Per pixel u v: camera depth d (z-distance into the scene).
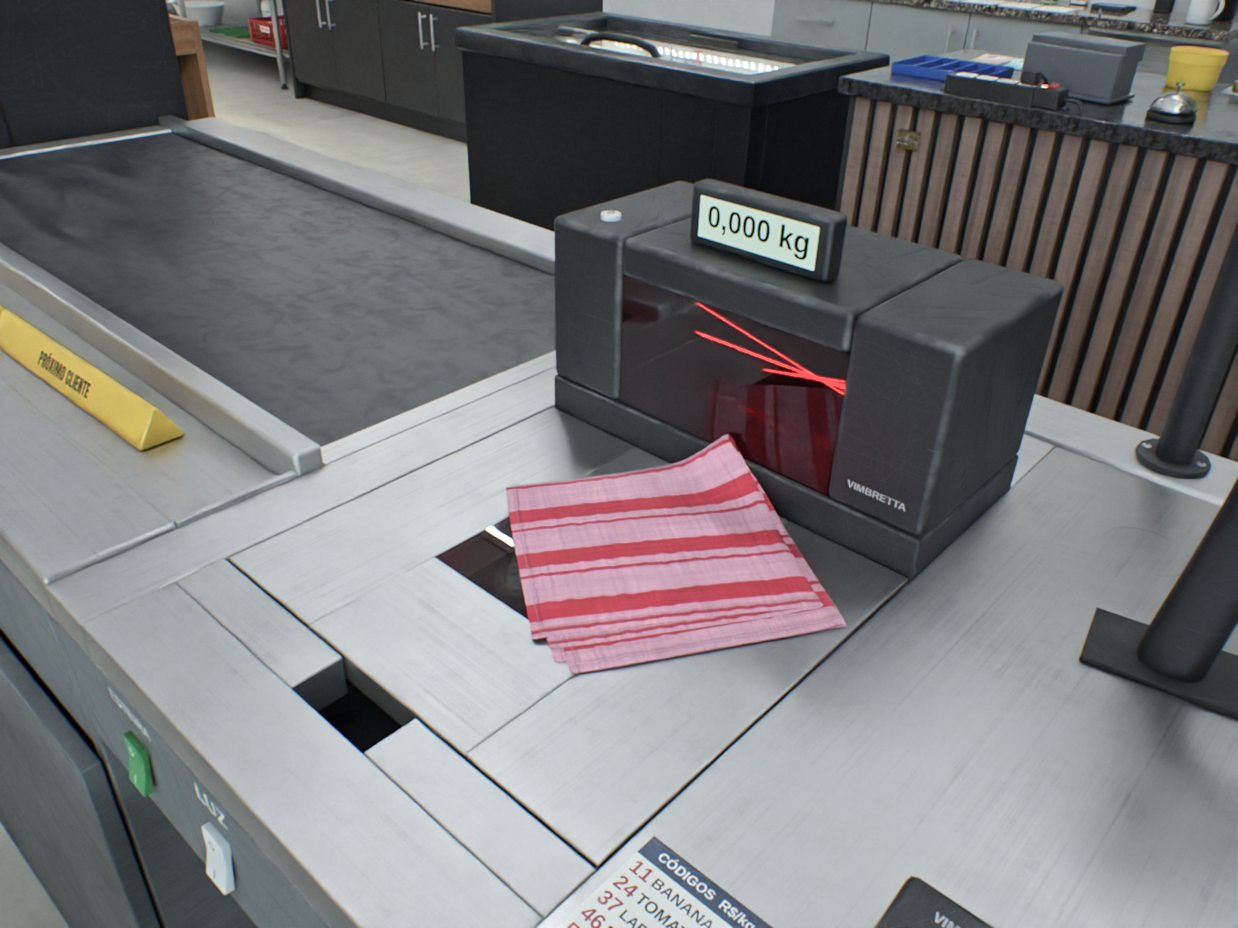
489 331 0.995
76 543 0.667
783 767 0.522
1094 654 0.599
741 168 2.427
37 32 1.532
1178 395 0.769
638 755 0.527
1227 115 1.921
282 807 0.492
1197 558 0.554
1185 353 1.922
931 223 2.179
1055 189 1.973
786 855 0.476
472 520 0.710
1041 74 1.954
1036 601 0.648
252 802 0.494
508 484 0.752
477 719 0.546
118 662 0.576
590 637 0.601
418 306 1.045
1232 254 0.706
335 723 0.602
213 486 0.760
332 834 0.479
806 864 0.472
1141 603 0.649
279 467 0.770
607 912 0.447
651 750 0.530
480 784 0.507
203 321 0.997
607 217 0.766
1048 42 2.026
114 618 0.609
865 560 0.681
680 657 0.593
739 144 2.405
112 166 1.473
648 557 0.669
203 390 0.831
